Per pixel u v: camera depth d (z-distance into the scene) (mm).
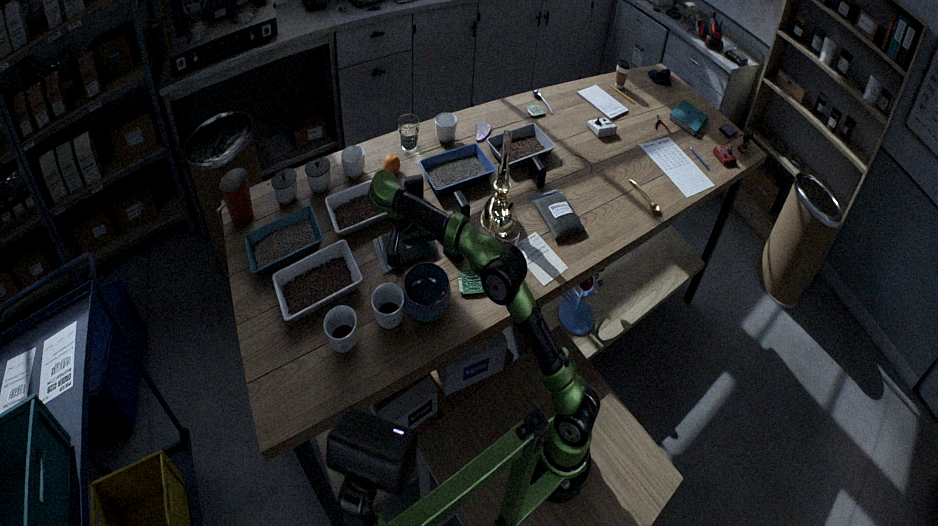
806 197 2275
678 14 3102
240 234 1190
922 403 2178
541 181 1454
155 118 2038
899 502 1719
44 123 1416
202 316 2062
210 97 2464
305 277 1112
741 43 3019
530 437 616
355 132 2723
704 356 2311
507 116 1726
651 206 1483
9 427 522
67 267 920
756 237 3052
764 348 2386
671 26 2983
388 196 885
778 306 2623
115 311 1602
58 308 874
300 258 1165
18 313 1735
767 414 2098
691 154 1760
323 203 1309
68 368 779
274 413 884
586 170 1566
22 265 1616
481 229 1315
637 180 1574
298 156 2556
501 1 2837
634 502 1029
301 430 873
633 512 1013
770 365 2310
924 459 1887
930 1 1570
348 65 2443
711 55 2757
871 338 2535
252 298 1060
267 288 1087
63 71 1522
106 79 1716
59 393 731
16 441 545
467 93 3109
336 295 1066
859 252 2528
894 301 2305
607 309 2051
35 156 1684
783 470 1889
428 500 544
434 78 2873
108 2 1420
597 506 1019
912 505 1695
